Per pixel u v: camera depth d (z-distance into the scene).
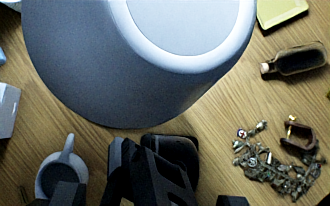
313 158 0.688
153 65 0.304
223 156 0.675
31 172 0.639
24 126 0.641
